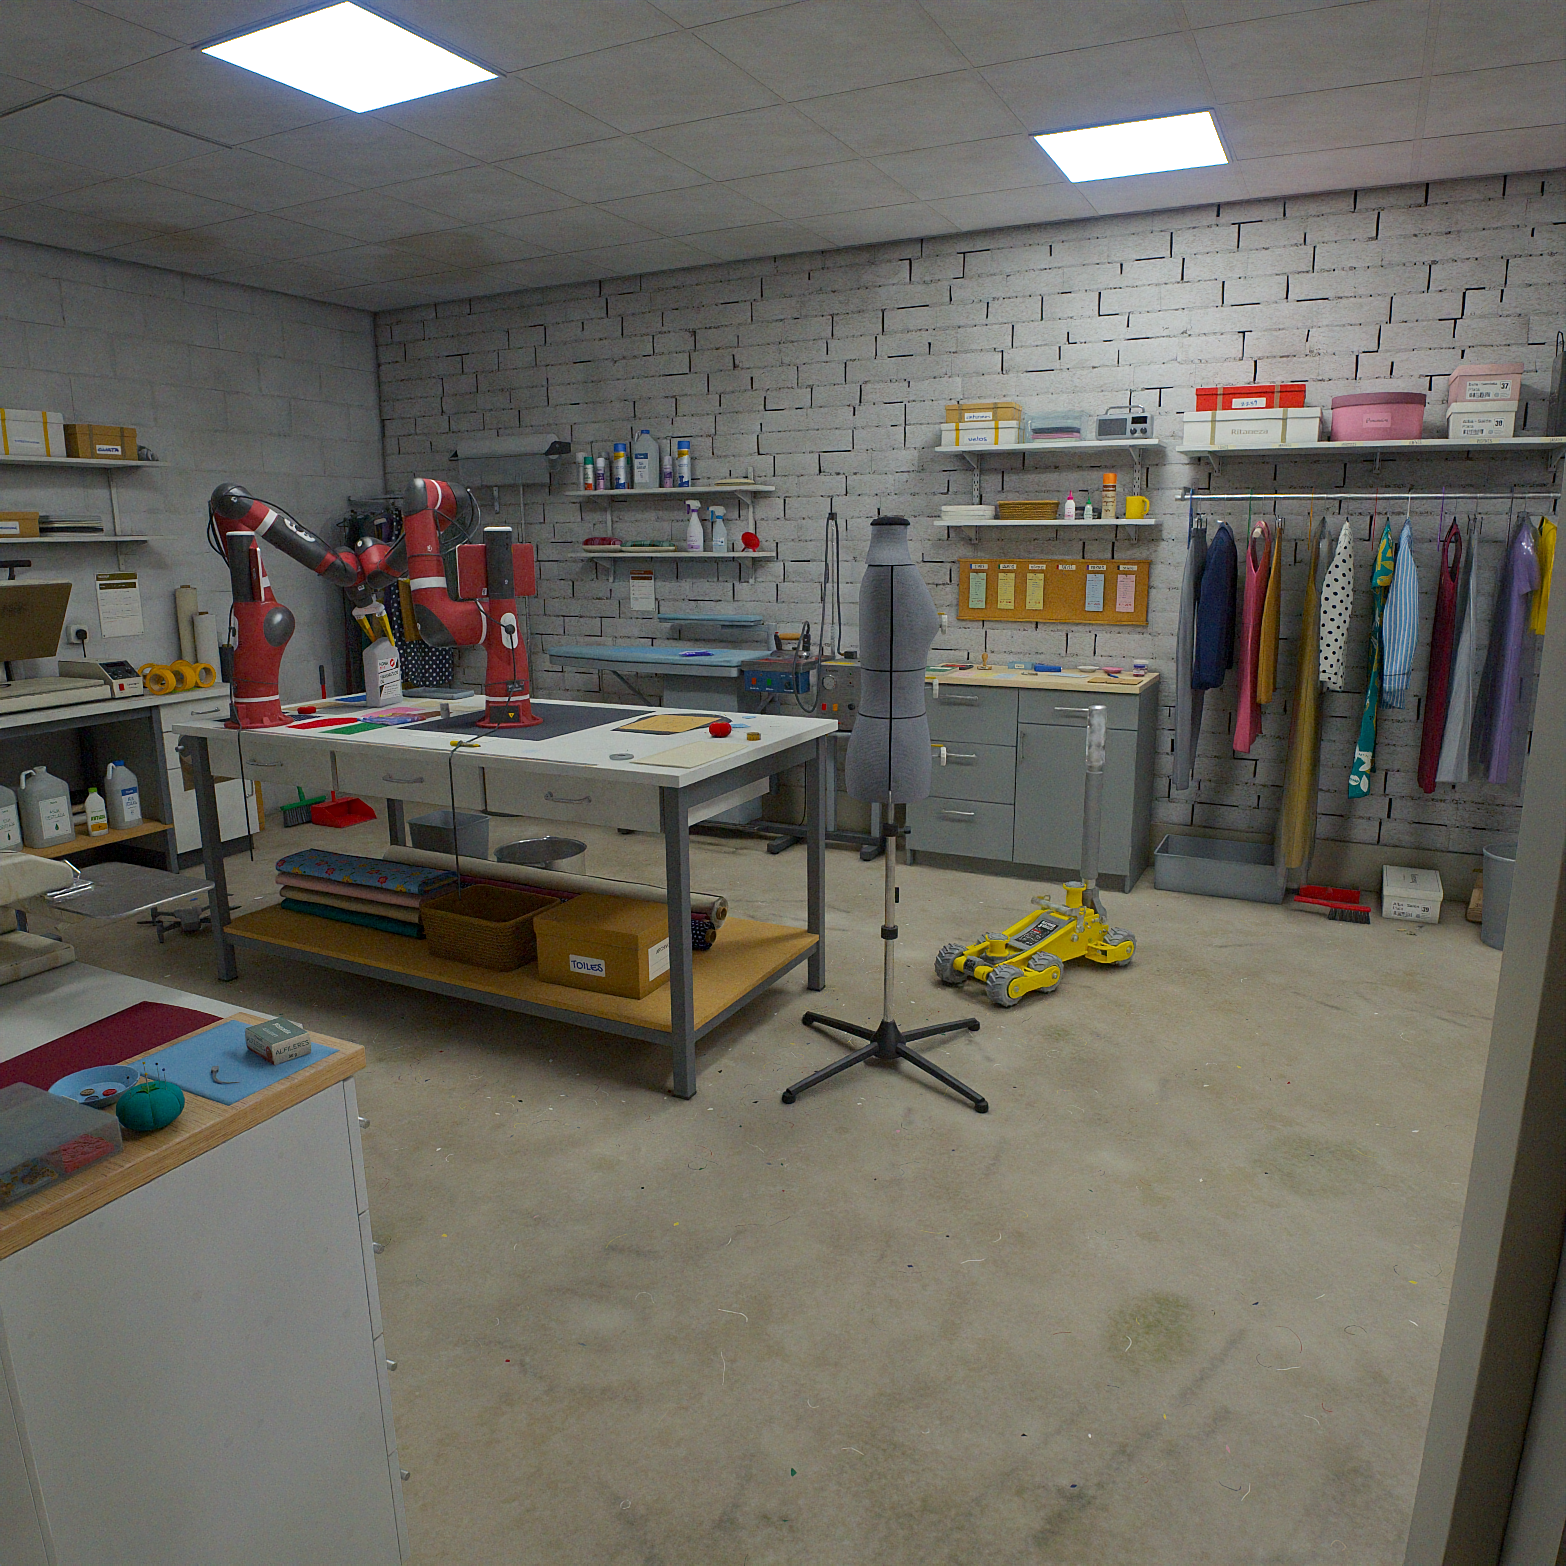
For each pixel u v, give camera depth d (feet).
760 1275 7.556
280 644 11.709
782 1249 7.836
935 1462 5.971
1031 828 15.994
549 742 10.703
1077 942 12.765
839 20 9.476
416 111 11.387
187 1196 3.901
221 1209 4.032
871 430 17.577
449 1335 6.969
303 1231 4.382
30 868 5.632
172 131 11.628
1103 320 15.744
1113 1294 7.314
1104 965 13.001
